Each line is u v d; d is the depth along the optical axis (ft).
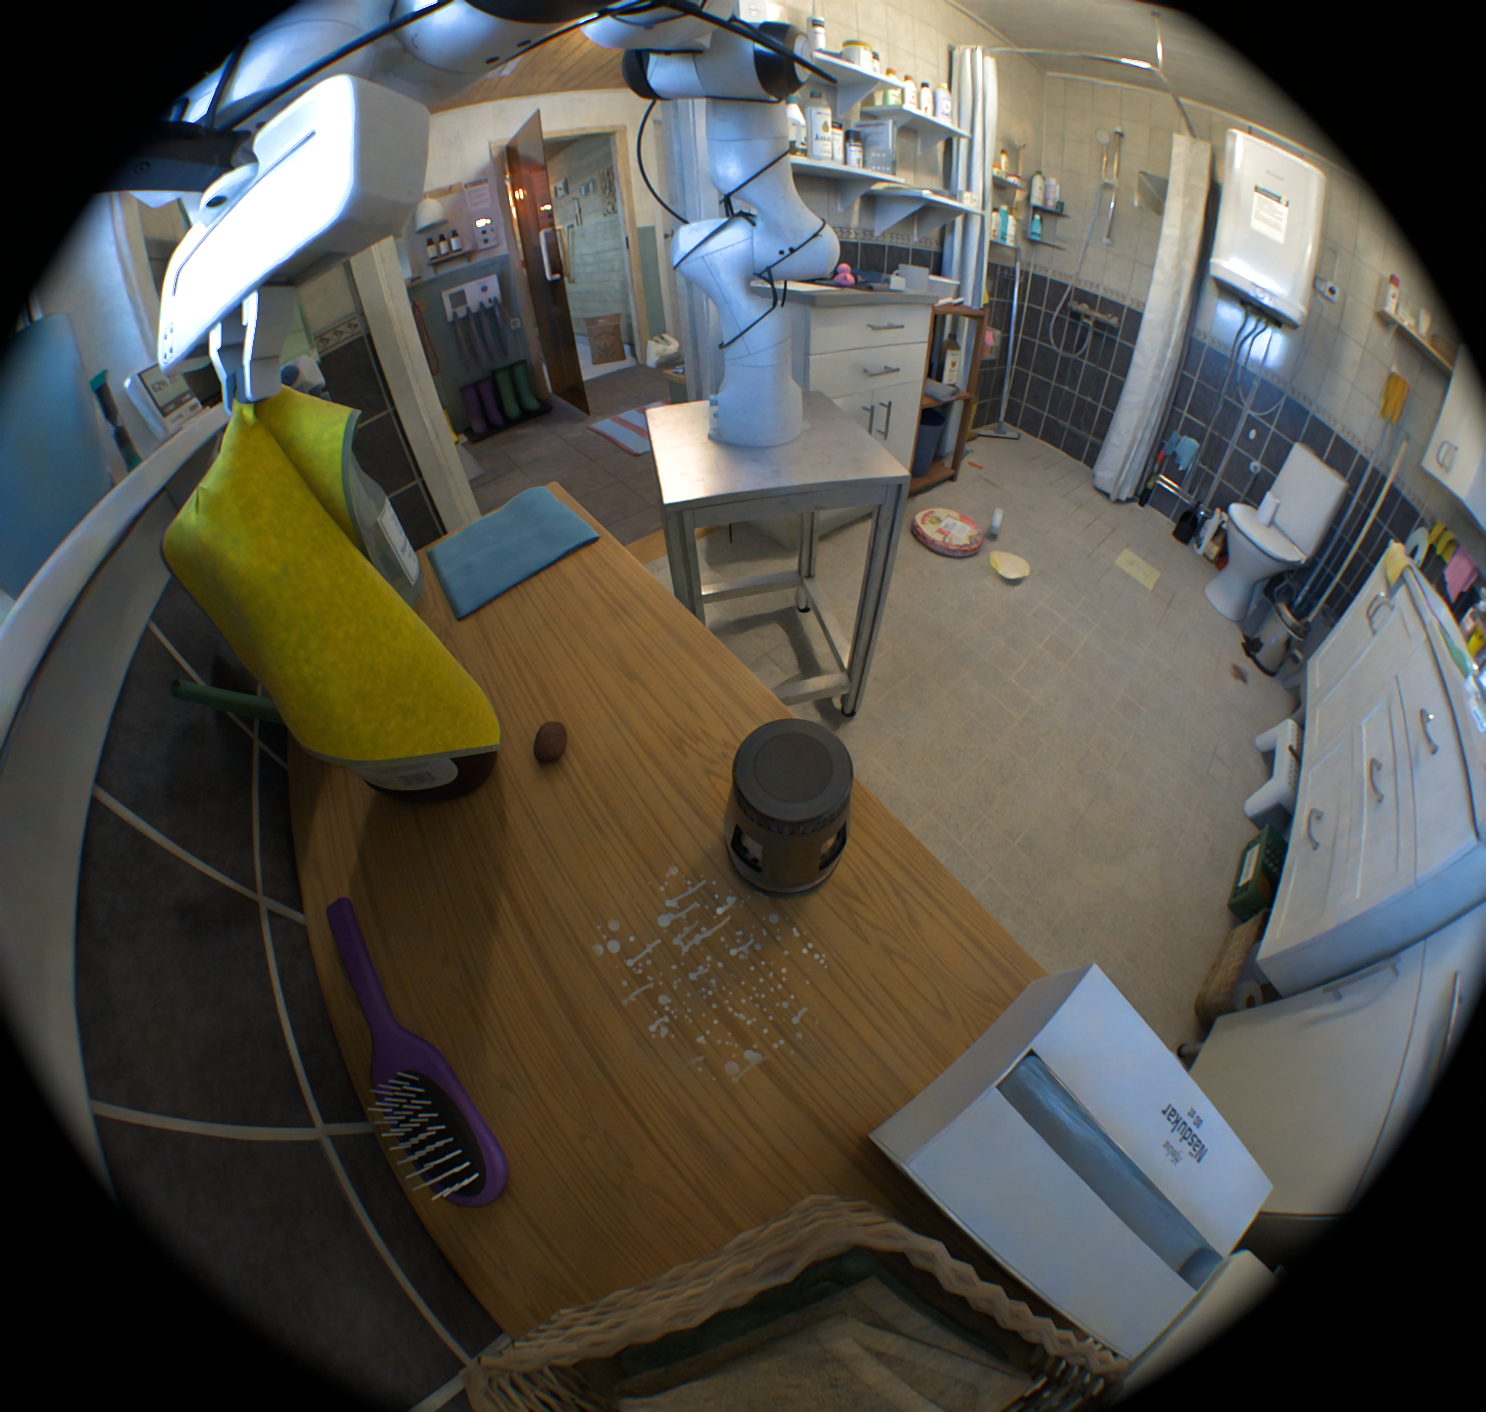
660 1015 0.690
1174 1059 0.375
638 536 5.694
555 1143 0.536
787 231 1.581
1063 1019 0.466
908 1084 0.589
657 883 0.838
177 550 0.343
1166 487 5.749
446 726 0.743
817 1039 0.655
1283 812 2.837
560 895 0.823
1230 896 2.502
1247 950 1.870
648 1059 0.642
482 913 0.795
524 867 0.856
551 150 7.226
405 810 0.929
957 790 3.515
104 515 0.230
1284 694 3.724
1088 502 6.213
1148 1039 0.410
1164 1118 0.320
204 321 0.258
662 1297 0.293
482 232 6.050
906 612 4.708
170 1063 0.192
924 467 5.905
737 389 2.327
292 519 0.461
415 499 3.304
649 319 9.806
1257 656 3.993
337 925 0.717
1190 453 4.949
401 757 0.647
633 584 1.339
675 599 1.292
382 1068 0.552
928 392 5.011
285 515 0.448
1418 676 0.859
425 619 1.319
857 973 0.720
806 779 0.632
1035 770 3.553
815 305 3.102
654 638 1.206
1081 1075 0.408
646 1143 0.548
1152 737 3.616
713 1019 0.685
